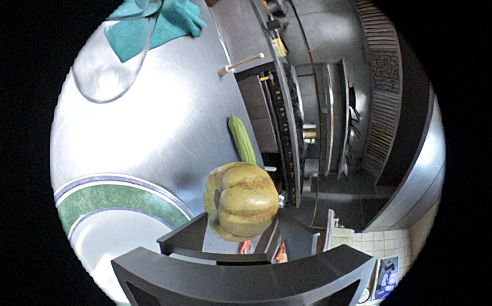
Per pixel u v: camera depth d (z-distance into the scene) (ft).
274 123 3.303
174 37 0.390
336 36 2.379
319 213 5.009
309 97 4.735
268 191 0.342
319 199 5.636
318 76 3.936
